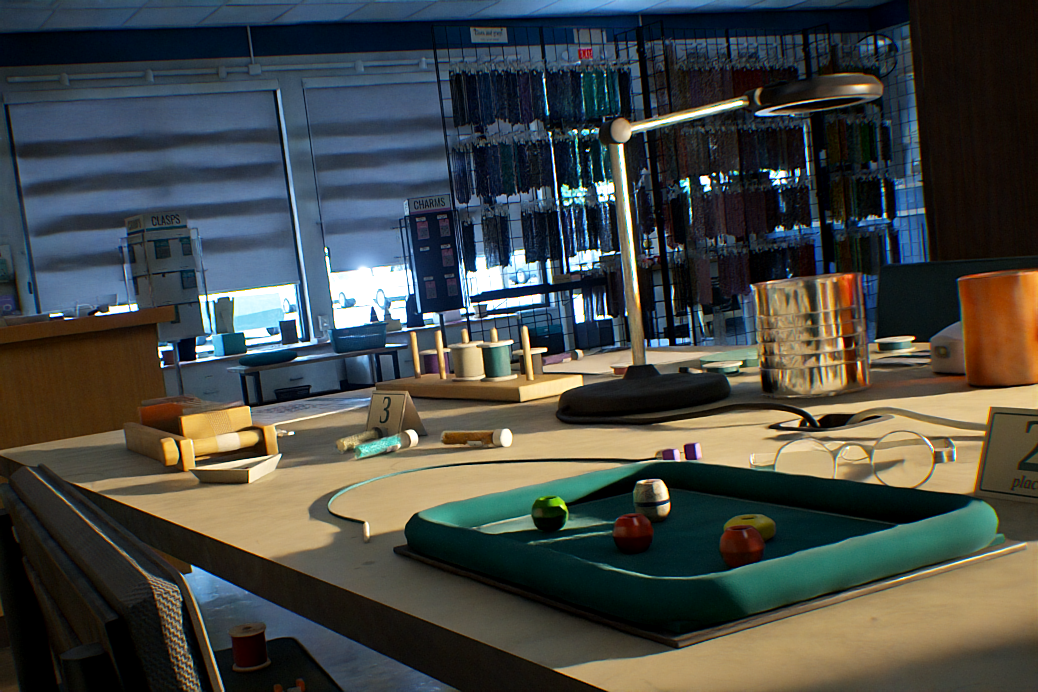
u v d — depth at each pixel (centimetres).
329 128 1089.3
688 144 630.6
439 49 1128.1
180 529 95.6
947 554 57.1
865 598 55.2
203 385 988.1
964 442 88.5
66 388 371.6
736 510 72.2
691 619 52.5
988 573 56.5
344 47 1087.4
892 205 727.9
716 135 640.5
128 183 1013.7
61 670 65.5
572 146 584.6
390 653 64.9
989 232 428.8
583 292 574.4
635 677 48.8
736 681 47.0
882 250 722.6
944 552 57.0
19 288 974.6
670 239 623.2
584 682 49.0
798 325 120.3
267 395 1012.0
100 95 997.0
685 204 611.7
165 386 974.6
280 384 1016.6
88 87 992.2
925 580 56.7
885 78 1351.5
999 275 117.4
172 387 977.1
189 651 37.8
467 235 550.5
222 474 114.0
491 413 141.7
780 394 122.6
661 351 194.7
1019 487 69.3
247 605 383.7
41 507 58.4
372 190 1109.0
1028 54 405.7
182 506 104.1
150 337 382.2
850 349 120.4
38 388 368.1
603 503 79.0
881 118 723.2
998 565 57.6
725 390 128.6
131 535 45.8
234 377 999.1
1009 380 111.4
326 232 1090.9
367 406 167.3
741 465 90.5
